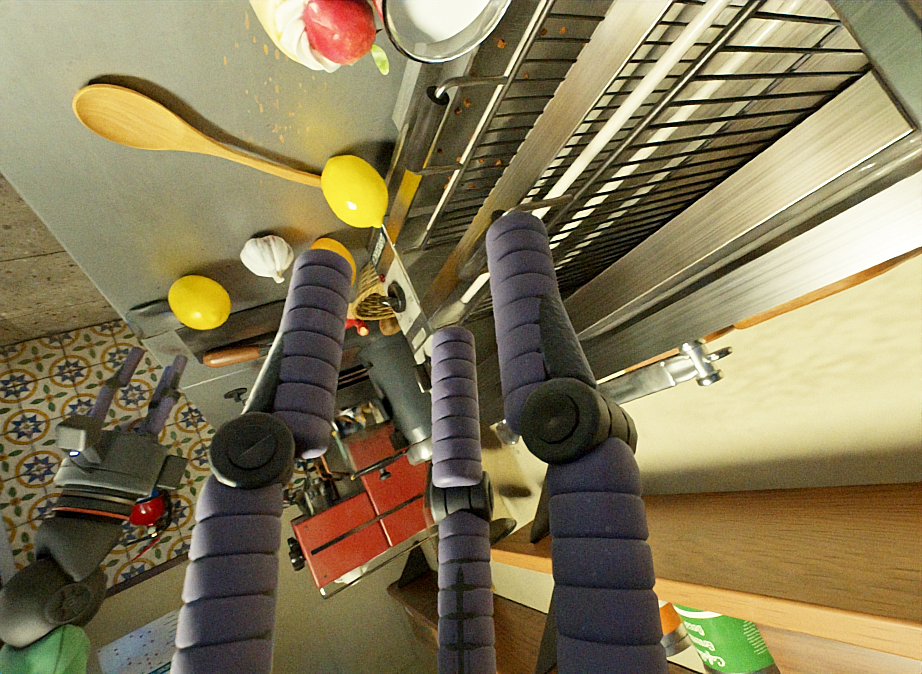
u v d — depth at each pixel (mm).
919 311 375
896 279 381
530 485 1038
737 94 395
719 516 523
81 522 399
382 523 1120
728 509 530
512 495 1134
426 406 954
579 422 62
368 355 984
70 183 347
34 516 1792
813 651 339
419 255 537
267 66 328
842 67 333
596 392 66
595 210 567
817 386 459
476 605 102
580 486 60
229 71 319
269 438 75
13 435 1850
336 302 96
